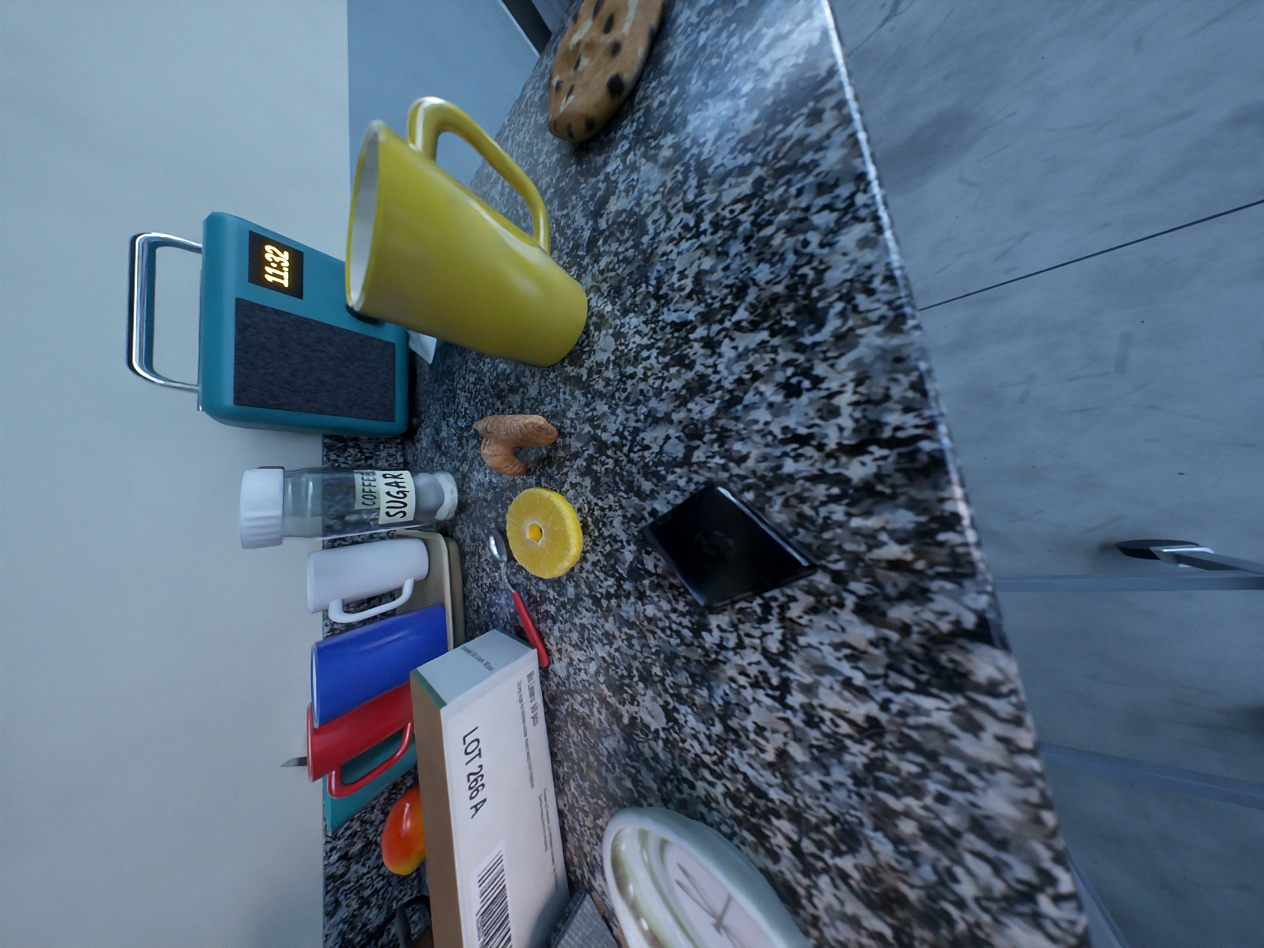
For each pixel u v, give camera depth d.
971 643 0.068
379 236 0.086
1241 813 0.433
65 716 0.213
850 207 0.083
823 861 0.086
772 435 0.096
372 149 0.100
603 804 0.145
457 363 0.276
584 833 0.154
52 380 0.230
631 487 0.135
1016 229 0.572
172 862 0.235
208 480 0.280
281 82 0.377
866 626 0.080
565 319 0.143
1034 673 0.554
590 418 0.154
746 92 0.103
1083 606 0.520
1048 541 0.545
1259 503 0.427
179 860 0.237
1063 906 0.060
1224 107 0.445
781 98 0.095
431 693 0.141
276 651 0.294
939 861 0.071
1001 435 0.582
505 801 0.144
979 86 0.604
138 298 0.221
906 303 0.076
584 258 0.158
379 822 0.318
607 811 0.144
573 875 0.160
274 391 0.251
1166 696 0.471
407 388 0.339
